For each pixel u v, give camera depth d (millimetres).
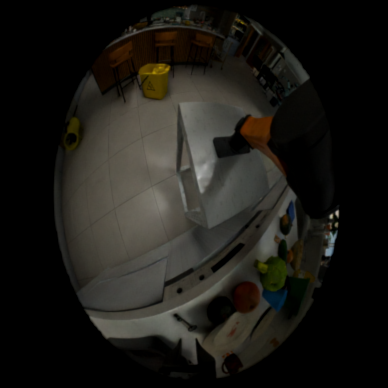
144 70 828
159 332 134
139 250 903
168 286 279
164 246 803
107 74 640
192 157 316
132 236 903
